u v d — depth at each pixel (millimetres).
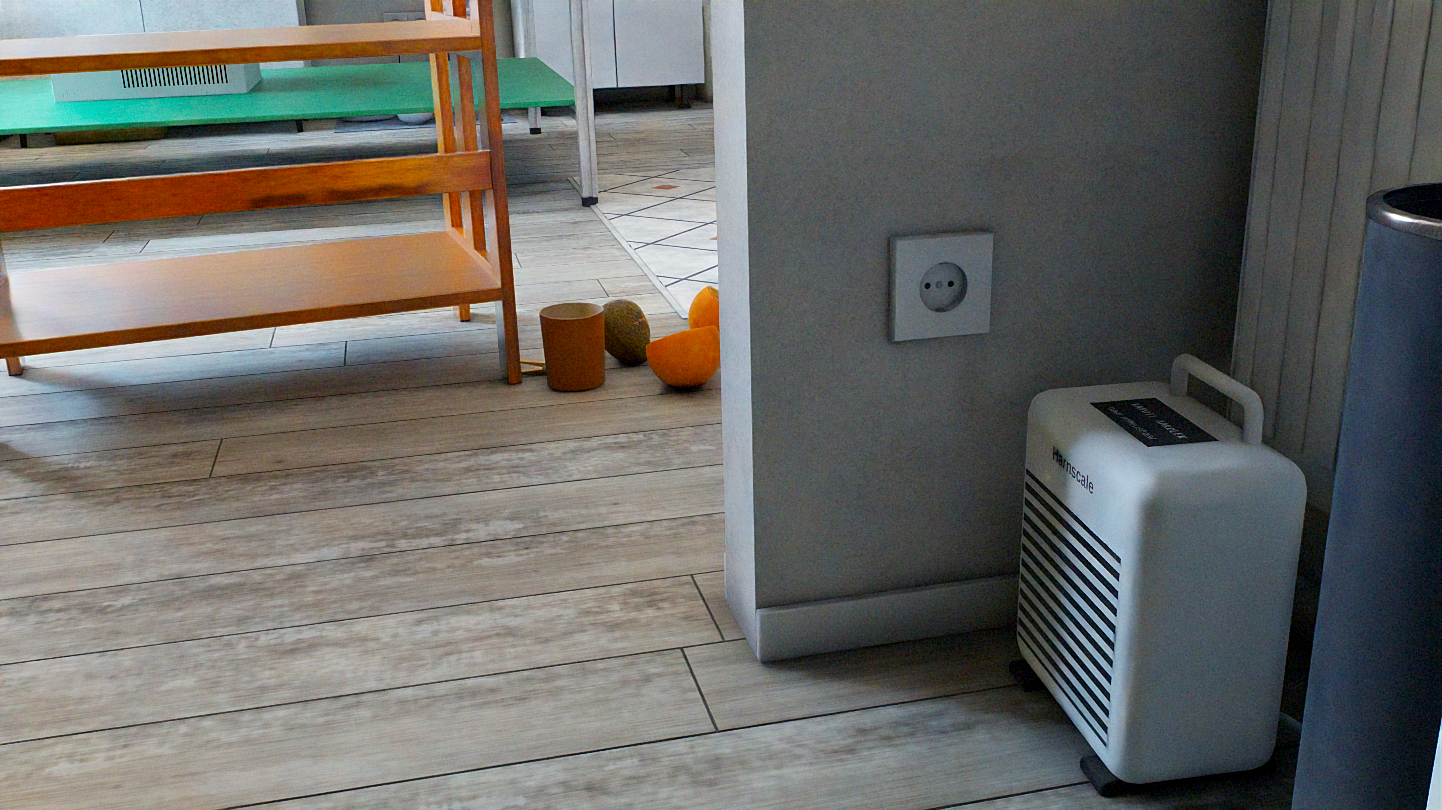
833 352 1032
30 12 3993
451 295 1731
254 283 1804
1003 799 913
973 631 1132
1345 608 604
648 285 2295
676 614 1174
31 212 1533
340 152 3880
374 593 1228
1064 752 963
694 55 4533
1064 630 961
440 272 1837
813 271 1007
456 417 1679
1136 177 1046
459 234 1999
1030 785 927
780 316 1012
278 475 1509
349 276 1829
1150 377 1105
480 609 1193
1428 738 584
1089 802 907
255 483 1488
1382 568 580
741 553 1115
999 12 978
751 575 1087
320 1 4570
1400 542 571
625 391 1759
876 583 1105
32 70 1487
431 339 2015
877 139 987
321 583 1250
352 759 977
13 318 1663
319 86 3369
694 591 1215
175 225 2907
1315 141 918
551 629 1155
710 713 1024
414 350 1962
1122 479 856
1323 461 939
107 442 1626
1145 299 1081
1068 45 999
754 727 1003
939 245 1013
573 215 2898
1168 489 831
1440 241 530
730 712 1024
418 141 4056
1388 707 592
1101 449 892
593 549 1304
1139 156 1041
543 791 935
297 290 1761
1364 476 583
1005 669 1073
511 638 1142
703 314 1858
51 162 3840
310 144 4054
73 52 1541
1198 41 1022
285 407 1733
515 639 1140
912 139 993
